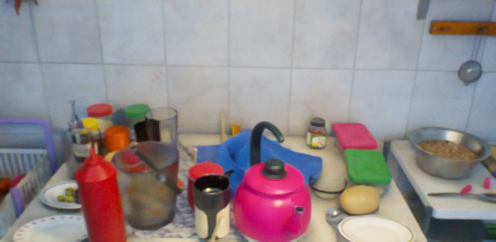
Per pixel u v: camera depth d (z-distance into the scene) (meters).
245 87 1.400
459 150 1.346
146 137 1.229
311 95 1.411
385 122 1.448
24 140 1.475
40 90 1.405
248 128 1.457
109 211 0.869
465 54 1.358
